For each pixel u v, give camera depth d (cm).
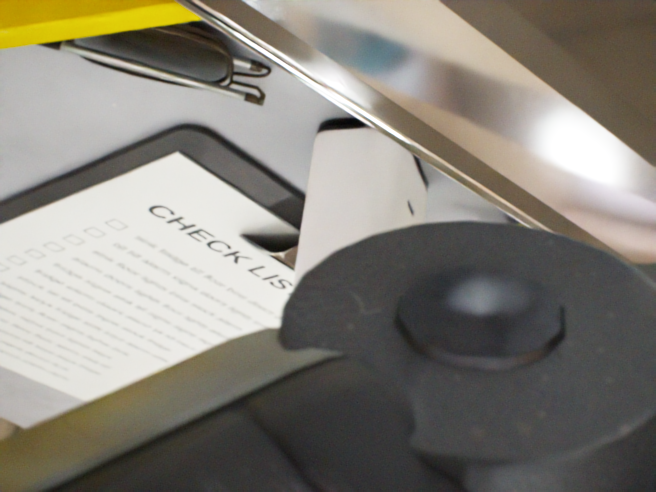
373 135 33.3
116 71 33.7
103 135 37.5
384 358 5.0
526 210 17.6
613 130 18.1
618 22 15.6
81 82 34.6
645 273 5.9
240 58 31.8
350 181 32.8
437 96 15.8
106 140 37.7
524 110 16.9
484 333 5.1
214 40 30.4
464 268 5.6
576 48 16.3
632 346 5.1
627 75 16.7
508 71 16.7
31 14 23.8
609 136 18.2
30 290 50.9
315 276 5.7
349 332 5.2
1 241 46.1
